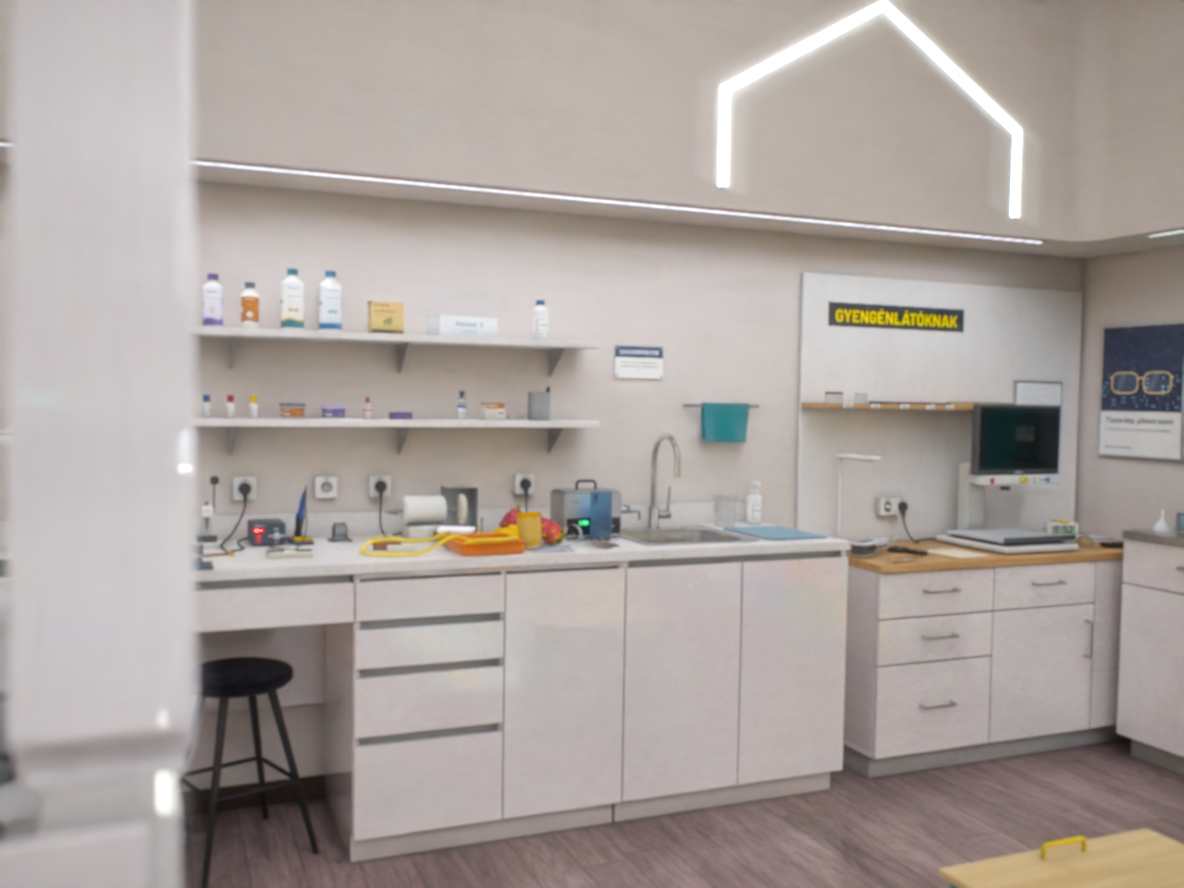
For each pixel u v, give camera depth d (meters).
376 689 3.023
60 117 0.799
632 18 3.477
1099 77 4.208
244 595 2.871
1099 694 4.196
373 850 3.112
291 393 3.474
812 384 4.230
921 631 3.836
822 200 3.796
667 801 3.485
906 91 3.915
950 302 4.477
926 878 3.043
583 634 3.265
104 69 0.813
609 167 3.472
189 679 0.811
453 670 3.115
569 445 3.862
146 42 0.825
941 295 4.457
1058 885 2.185
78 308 0.796
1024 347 4.647
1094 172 4.228
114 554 0.796
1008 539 4.052
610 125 3.466
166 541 0.810
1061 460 4.763
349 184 3.350
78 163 0.802
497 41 3.305
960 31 3.997
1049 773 3.927
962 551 4.118
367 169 3.170
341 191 3.468
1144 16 4.030
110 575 0.794
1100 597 4.172
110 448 0.799
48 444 0.783
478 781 3.156
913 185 3.948
